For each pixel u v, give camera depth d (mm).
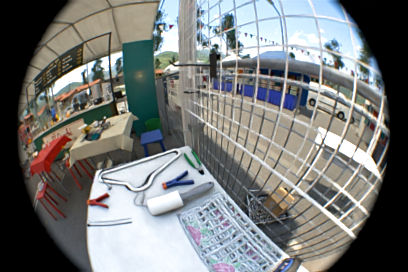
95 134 691
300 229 439
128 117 1089
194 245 168
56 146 478
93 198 217
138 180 352
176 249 154
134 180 349
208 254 143
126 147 782
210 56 225
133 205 254
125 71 1410
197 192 295
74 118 1085
